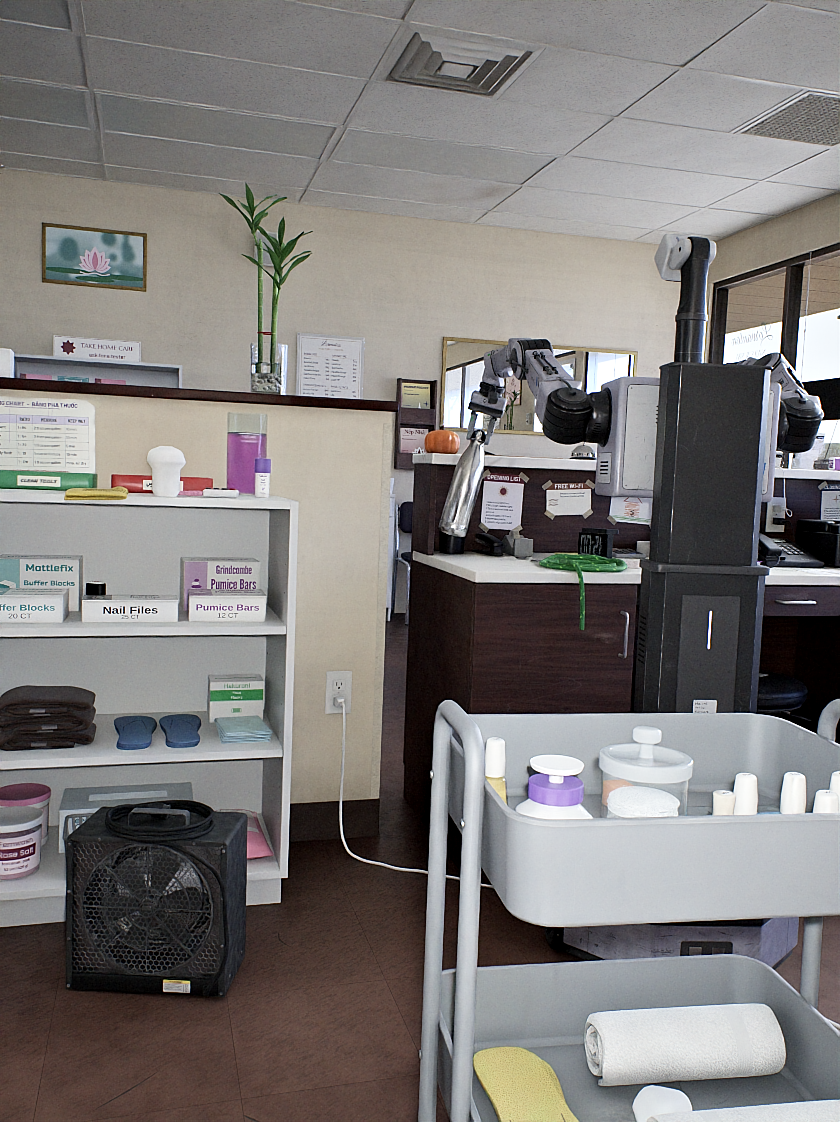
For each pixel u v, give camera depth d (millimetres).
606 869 756
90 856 1844
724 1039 1027
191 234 6366
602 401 2044
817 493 3321
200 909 1901
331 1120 1518
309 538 2571
